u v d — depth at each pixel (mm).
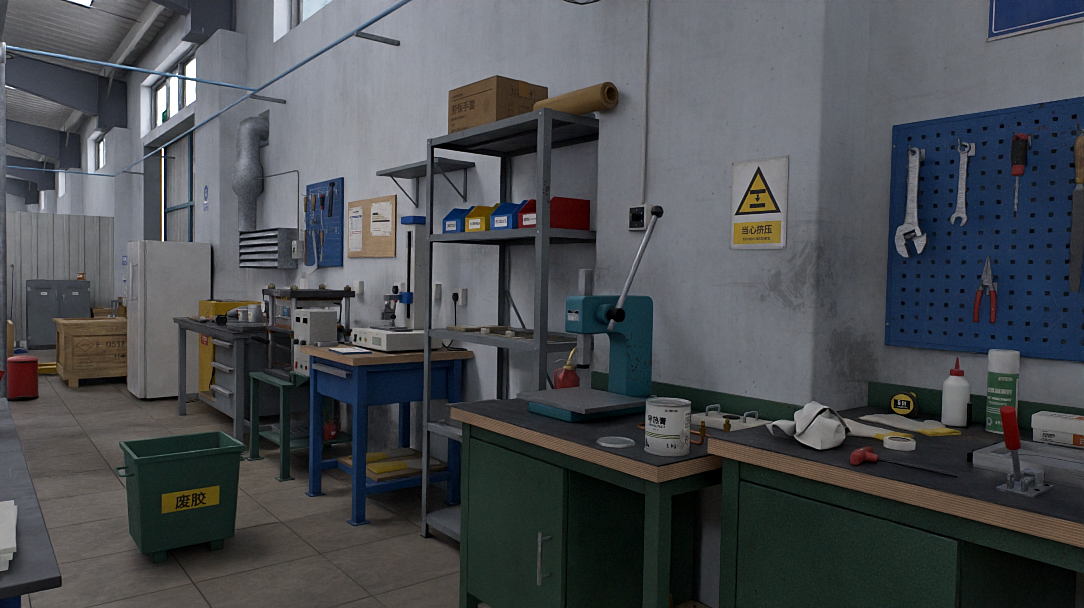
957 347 1914
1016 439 1210
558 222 2748
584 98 2588
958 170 1910
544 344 2633
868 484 1358
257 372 4614
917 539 1318
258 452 4613
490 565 2185
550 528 1958
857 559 1407
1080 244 1668
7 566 944
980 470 1389
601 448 1761
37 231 10790
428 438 3311
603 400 2156
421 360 3581
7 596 897
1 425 1798
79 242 11123
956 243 1915
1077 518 1113
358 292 4800
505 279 3531
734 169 2195
